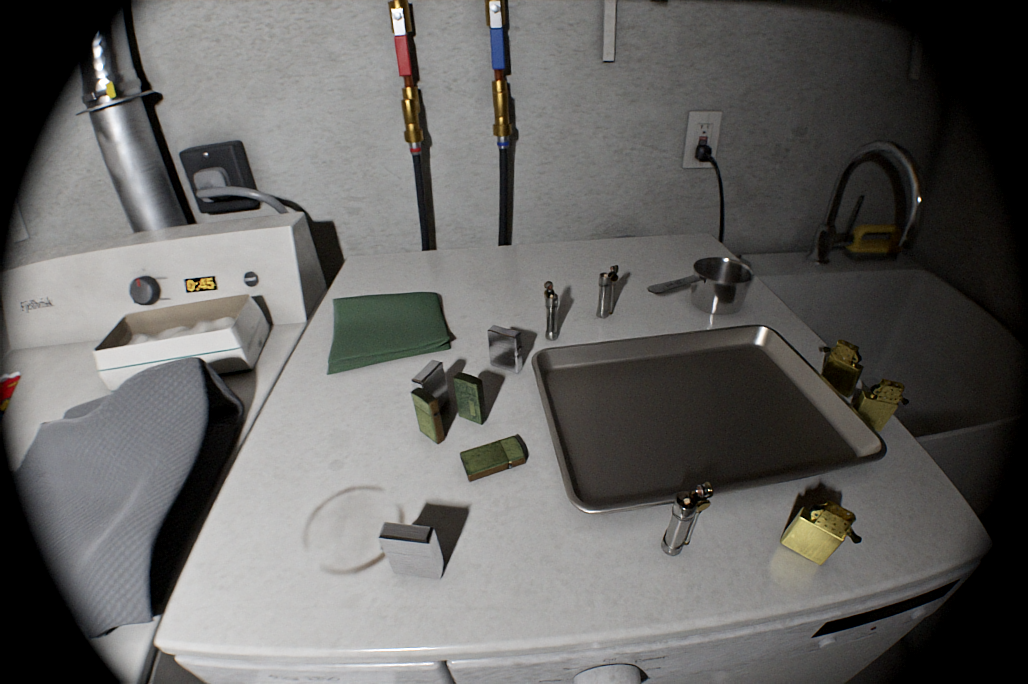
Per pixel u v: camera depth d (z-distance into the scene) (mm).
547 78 806
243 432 545
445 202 930
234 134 818
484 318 625
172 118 786
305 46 743
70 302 724
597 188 933
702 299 606
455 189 916
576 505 349
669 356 533
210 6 683
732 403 464
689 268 722
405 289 705
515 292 682
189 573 330
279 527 367
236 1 686
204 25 700
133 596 331
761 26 762
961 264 881
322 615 306
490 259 783
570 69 799
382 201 920
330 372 536
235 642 287
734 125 870
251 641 289
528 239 989
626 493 381
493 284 706
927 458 385
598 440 432
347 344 568
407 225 953
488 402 484
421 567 319
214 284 731
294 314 750
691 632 295
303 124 821
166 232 746
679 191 946
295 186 888
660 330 582
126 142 701
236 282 733
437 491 393
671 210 970
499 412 471
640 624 294
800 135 884
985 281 818
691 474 394
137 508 380
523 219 962
